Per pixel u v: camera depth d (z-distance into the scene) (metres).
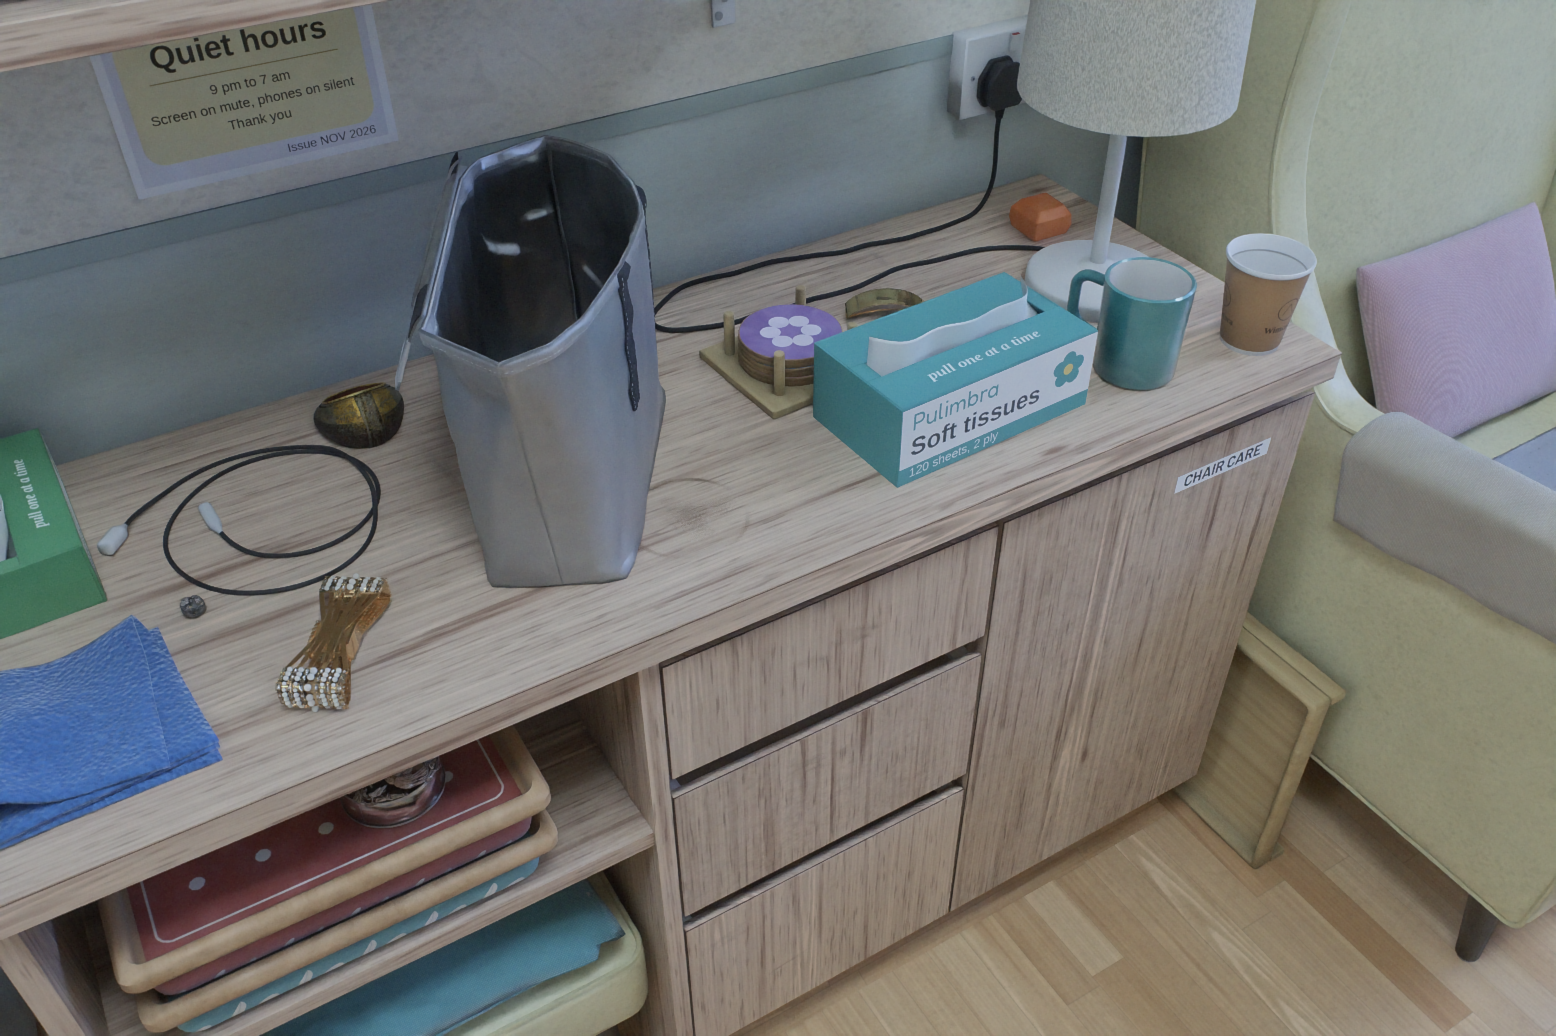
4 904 0.801
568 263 1.140
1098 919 1.651
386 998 1.151
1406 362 1.583
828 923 1.392
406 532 1.062
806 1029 1.539
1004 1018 1.550
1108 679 1.416
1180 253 1.555
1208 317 1.310
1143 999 1.568
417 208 1.170
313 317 1.176
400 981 1.160
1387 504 1.396
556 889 1.116
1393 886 1.687
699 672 1.049
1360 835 1.747
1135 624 1.379
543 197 1.112
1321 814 1.773
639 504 1.039
